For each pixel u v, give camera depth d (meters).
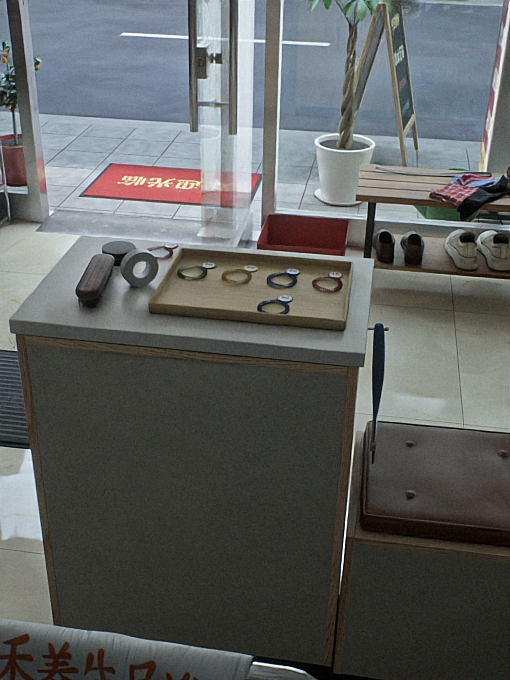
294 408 1.566
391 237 3.628
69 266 1.768
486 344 3.268
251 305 1.625
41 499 1.768
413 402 2.916
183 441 1.642
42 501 1.770
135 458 1.680
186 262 1.786
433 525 1.684
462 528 1.679
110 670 0.777
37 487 1.754
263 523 1.709
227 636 1.879
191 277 1.725
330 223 3.841
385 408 2.881
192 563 1.791
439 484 1.776
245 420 1.596
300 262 1.779
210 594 1.826
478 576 1.701
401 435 1.927
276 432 1.598
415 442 1.909
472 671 1.828
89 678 0.795
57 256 3.886
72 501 1.760
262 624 1.844
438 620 1.773
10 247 3.962
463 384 3.020
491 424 2.813
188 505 1.717
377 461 1.845
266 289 1.685
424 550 1.688
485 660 1.807
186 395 1.590
